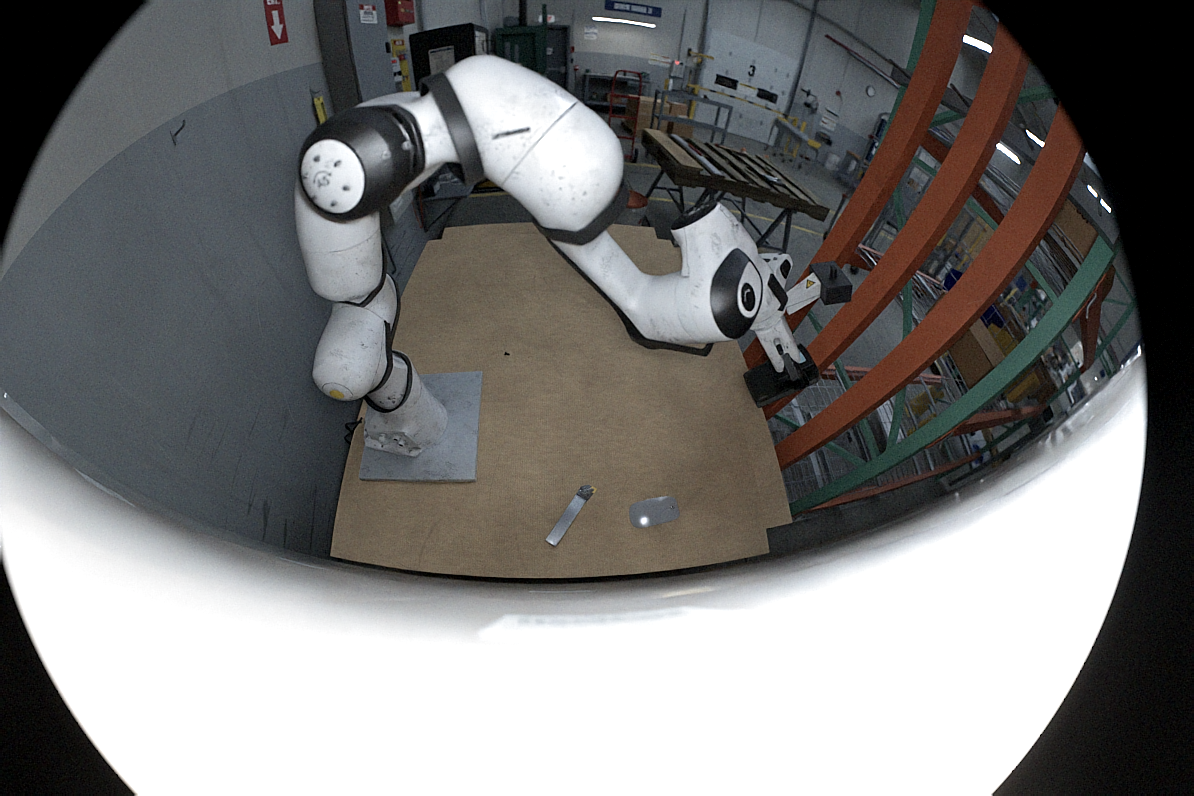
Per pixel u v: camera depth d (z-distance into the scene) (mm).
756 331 431
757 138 5648
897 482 890
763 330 421
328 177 170
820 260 605
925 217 289
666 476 728
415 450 713
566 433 780
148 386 330
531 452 752
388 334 484
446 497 688
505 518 671
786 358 432
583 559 630
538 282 1063
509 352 902
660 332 393
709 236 318
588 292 1042
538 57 2928
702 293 318
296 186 229
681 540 650
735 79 4399
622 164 240
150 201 222
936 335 321
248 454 678
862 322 508
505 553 632
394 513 660
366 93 775
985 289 200
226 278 550
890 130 282
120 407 248
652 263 1148
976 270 210
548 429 784
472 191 2721
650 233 1260
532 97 177
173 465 398
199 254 432
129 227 189
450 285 1054
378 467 696
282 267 782
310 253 289
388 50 752
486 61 160
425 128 189
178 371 424
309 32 398
